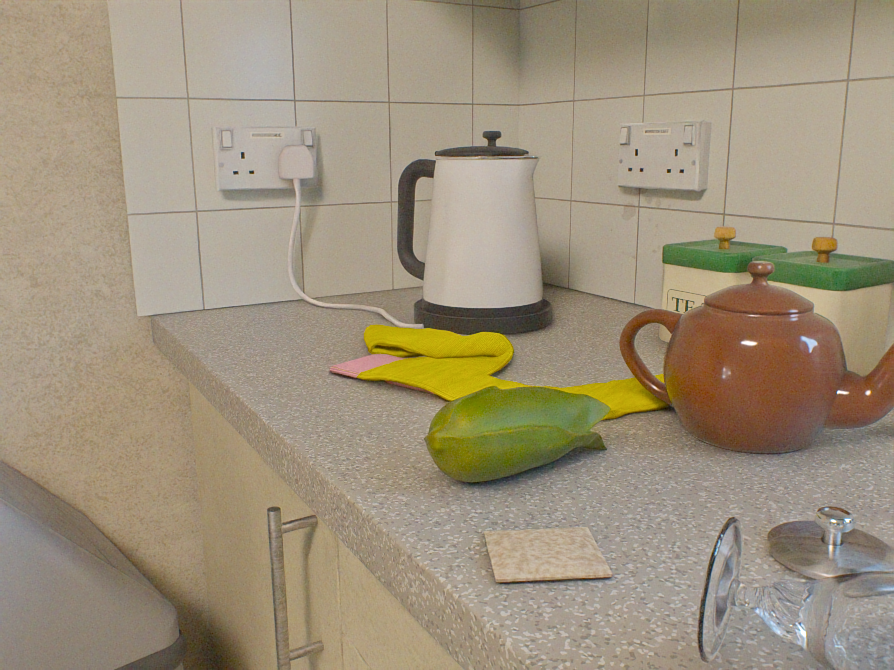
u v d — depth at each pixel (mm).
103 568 788
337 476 560
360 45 1171
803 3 862
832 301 742
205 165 1095
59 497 1091
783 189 913
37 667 746
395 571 474
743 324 577
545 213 1304
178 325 1038
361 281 1248
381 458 592
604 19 1130
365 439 630
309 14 1125
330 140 1177
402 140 1235
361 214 1225
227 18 1071
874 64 803
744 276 852
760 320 577
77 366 1070
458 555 451
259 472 861
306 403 720
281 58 1117
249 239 1146
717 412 582
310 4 1123
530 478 554
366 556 511
